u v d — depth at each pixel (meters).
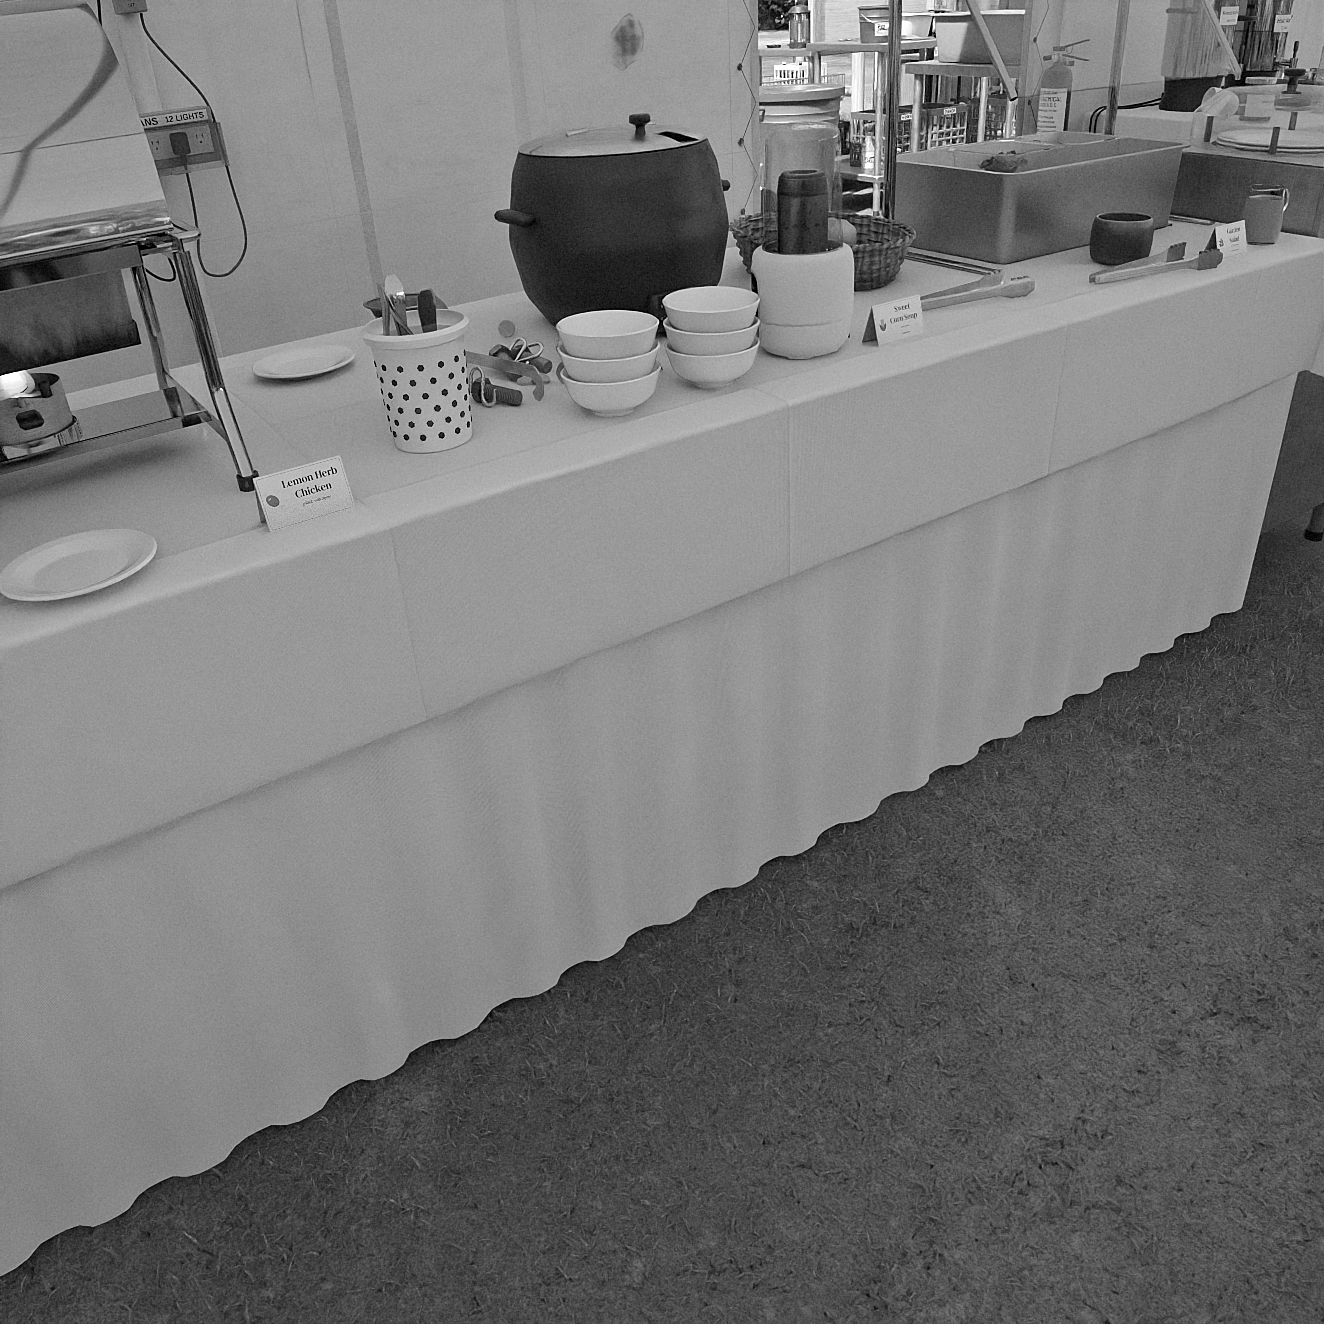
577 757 1.382
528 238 1.539
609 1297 1.172
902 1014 1.475
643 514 1.262
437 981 1.406
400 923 1.344
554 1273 1.199
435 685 1.196
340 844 1.233
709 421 1.274
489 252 2.907
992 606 1.765
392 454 1.246
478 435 1.281
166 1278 1.211
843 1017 1.478
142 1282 1.208
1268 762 1.877
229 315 2.604
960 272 1.827
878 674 1.660
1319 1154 1.249
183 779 1.072
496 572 1.181
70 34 0.981
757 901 1.675
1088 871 1.683
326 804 1.200
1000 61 1.642
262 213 2.547
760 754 1.599
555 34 2.765
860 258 1.695
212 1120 1.290
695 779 1.542
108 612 0.965
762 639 1.499
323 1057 1.363
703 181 1.517
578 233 1.491
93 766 1.013
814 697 1.596
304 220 2.609
